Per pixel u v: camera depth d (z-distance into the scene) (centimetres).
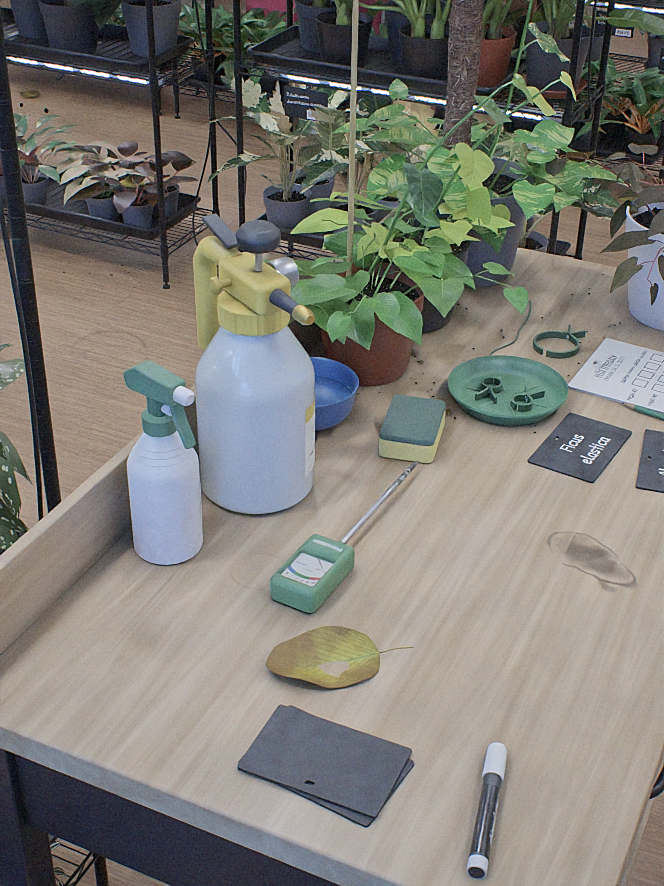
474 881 98.6
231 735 110.9
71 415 320.5
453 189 172.0
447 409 157.4
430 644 121.2
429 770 108.0
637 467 147.4
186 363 343.9
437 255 154.0
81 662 118.2
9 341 352.3
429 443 145.5
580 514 139.4
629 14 307.6
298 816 103.6
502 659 119.7
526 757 109.4
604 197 331.2
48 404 152.0
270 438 132.3
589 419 155.6
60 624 122.6
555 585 129.0
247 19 511.1
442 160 175.2
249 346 129.2
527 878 98.9
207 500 140.2
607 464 147.6
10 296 375.4
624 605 126.6
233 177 458.3
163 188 364.9
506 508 140.1
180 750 109.3
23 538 119.1
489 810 102.5
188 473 125.7
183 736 110.7
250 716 112.8
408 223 177.7
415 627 123.2
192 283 385.1
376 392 160.5
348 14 327.9
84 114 512.4
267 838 102.7
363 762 107.9
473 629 123.2
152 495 125.5
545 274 190.5
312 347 168.7
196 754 109.0
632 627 123.9
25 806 121.0
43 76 552.9
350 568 129.2
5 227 131.5
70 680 116.2
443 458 148.2
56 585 124.7
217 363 130.6
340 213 165.4
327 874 101.6
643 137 436.5
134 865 117.9
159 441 124.3
